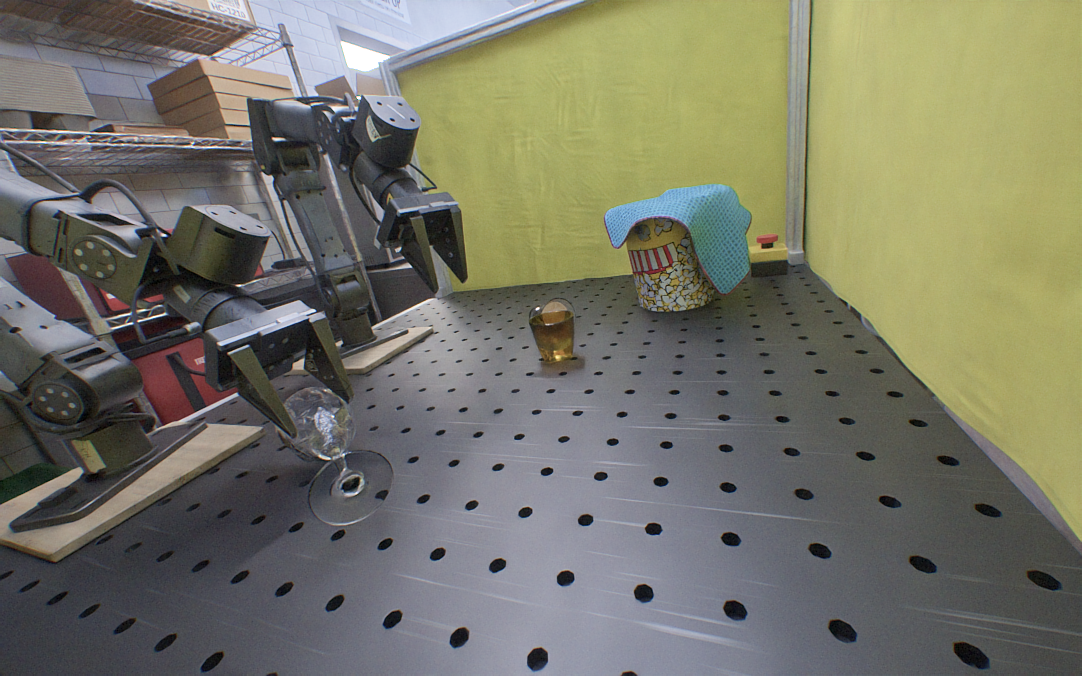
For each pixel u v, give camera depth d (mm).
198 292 424
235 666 257
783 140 881
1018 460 297
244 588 315
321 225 755
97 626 306
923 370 410
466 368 666
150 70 1543
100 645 290
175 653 273
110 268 398
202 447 533
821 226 766
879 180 503
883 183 492
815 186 798
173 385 1250
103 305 1093
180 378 1265
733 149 921
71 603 332
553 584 272
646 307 785
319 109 565
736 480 331
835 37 645
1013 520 258
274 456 503
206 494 449
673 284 727
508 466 401
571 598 261
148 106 1533
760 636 221
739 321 650
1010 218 284
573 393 520
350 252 2020
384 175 545
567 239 1130
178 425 592
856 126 569
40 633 309
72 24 1263
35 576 371
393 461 446
